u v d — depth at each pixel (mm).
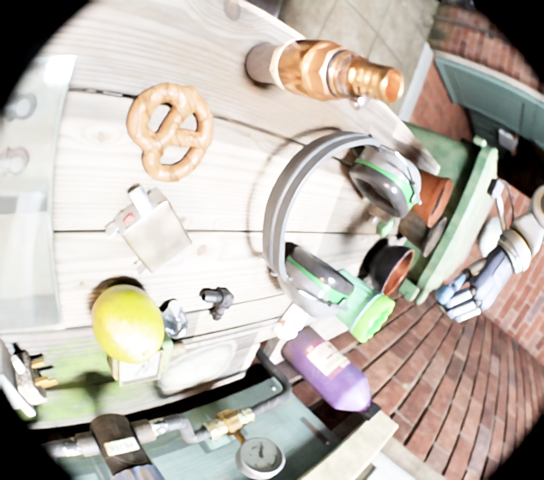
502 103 1733
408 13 1337
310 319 568
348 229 465
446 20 1428
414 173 313
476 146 684
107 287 223
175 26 141
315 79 153
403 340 907
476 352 1011
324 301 312
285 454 383
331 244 453
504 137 2611
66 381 228
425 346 915
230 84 201
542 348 1184
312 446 414
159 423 236
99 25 104
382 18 1250
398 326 988
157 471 179
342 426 503
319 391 490
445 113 2581
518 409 663
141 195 188
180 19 139
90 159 159
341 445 411
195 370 393
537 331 1238
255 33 183
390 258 531
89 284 207
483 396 710
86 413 273
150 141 172
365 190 380
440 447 480
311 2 951
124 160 180
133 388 317
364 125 344
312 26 1051
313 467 356
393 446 489
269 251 279
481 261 297
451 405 642
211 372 427
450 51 1561
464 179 712
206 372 417
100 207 184
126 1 104
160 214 194
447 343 999
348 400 453
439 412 602
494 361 989
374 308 447
